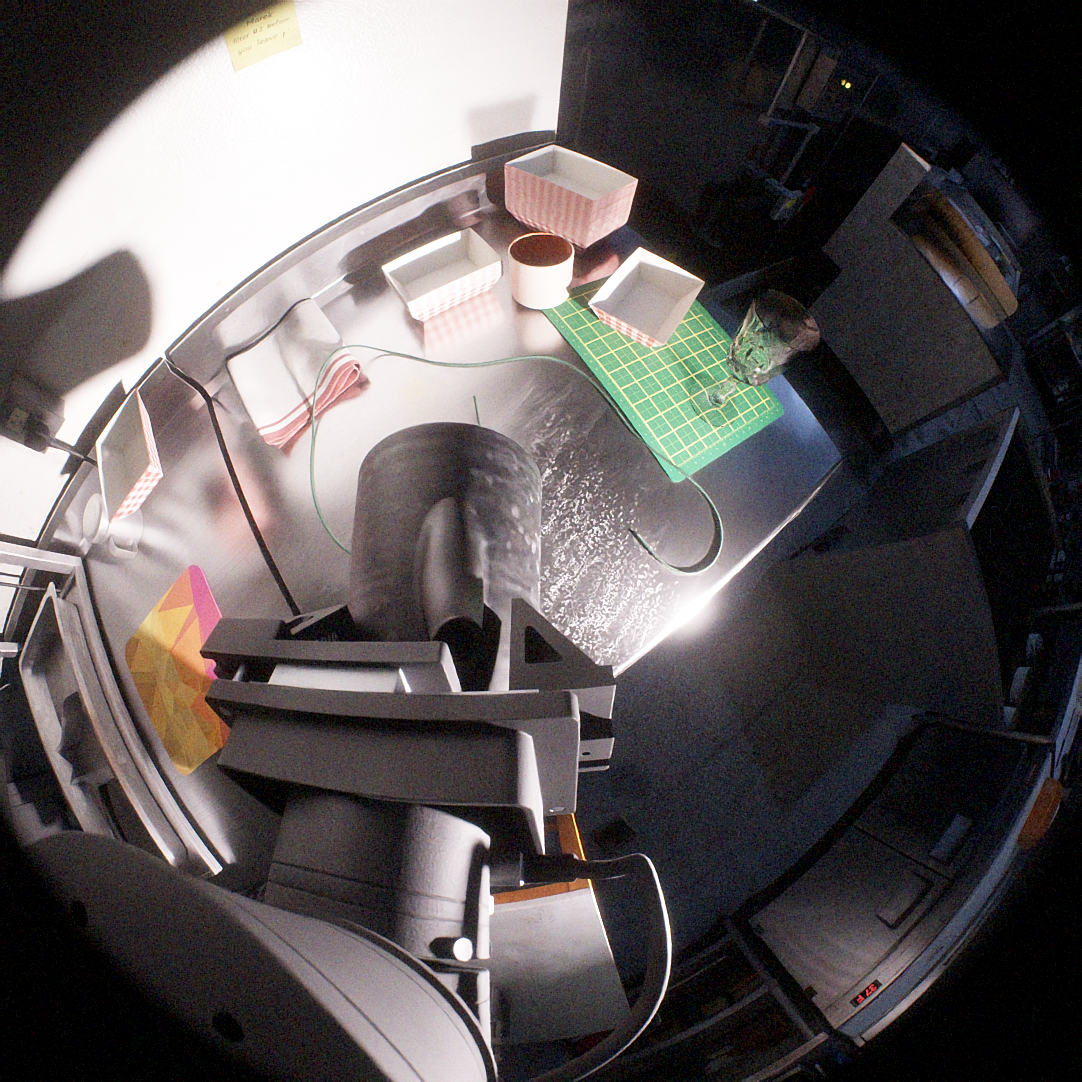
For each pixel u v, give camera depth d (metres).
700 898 1.164
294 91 0.166
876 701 1.314
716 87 0.371
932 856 0.606
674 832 1.217
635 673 1.305
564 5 0.164
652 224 0.806
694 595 0.429
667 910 1.154
